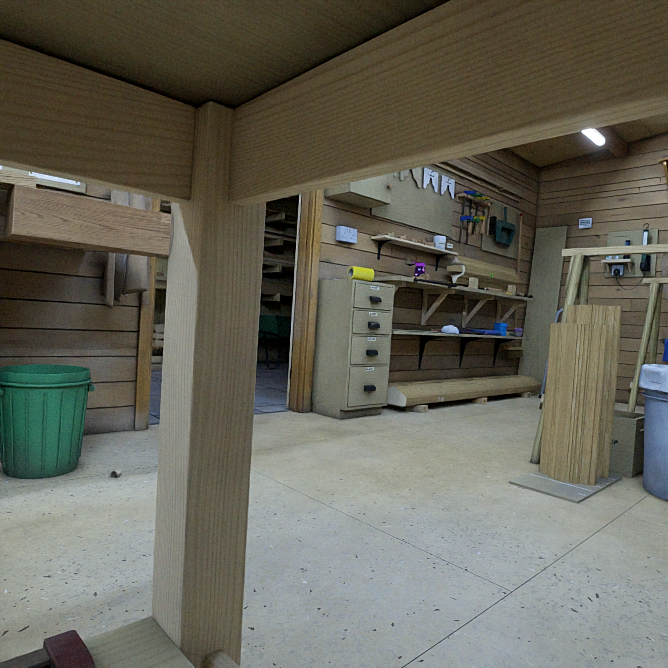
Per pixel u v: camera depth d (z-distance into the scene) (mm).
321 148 366
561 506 1603
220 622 486
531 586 1083
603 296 4372
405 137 307
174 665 433
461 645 865
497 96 261
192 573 461
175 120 449
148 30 344
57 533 1189
